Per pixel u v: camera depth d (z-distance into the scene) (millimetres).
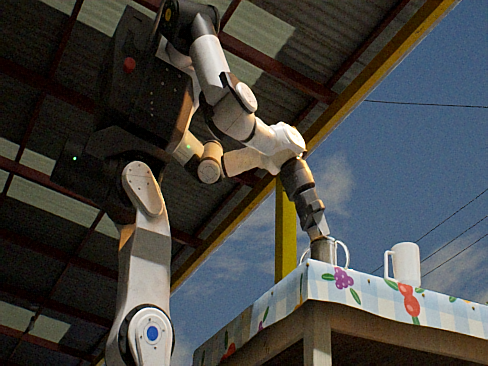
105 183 1768
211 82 1781
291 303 1614
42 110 5296
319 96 4617
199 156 2286
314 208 1860
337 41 4402
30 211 6446
